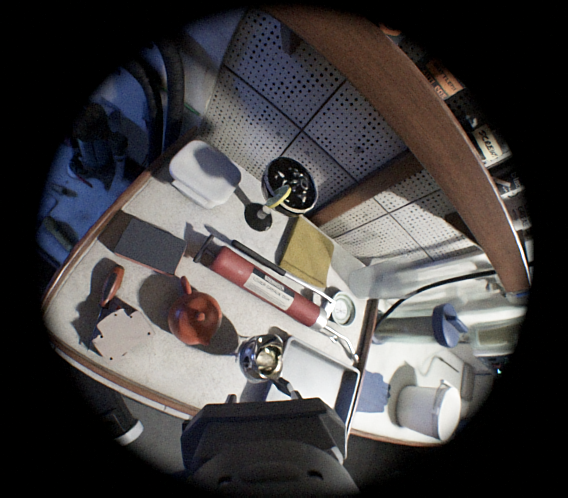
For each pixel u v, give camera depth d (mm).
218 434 121
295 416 143
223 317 437
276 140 511
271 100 434
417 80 184
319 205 635
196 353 393
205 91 448
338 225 674
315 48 195
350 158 478
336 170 518
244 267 429
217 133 555
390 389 794
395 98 207
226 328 434
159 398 323
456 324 559
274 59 364
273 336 334
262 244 527
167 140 529
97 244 352
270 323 485
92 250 345
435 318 585
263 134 510
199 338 352
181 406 336
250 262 451
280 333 492
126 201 387
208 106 495
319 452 89
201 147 418
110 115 598
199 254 417
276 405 157
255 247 515
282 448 85
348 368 529
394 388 807
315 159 515
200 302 361
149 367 348
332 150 479
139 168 721
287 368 474
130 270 371
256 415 142
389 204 538
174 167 379
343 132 436
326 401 501
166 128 499
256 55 367
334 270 629
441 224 520
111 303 343
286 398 454
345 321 586
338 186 554
